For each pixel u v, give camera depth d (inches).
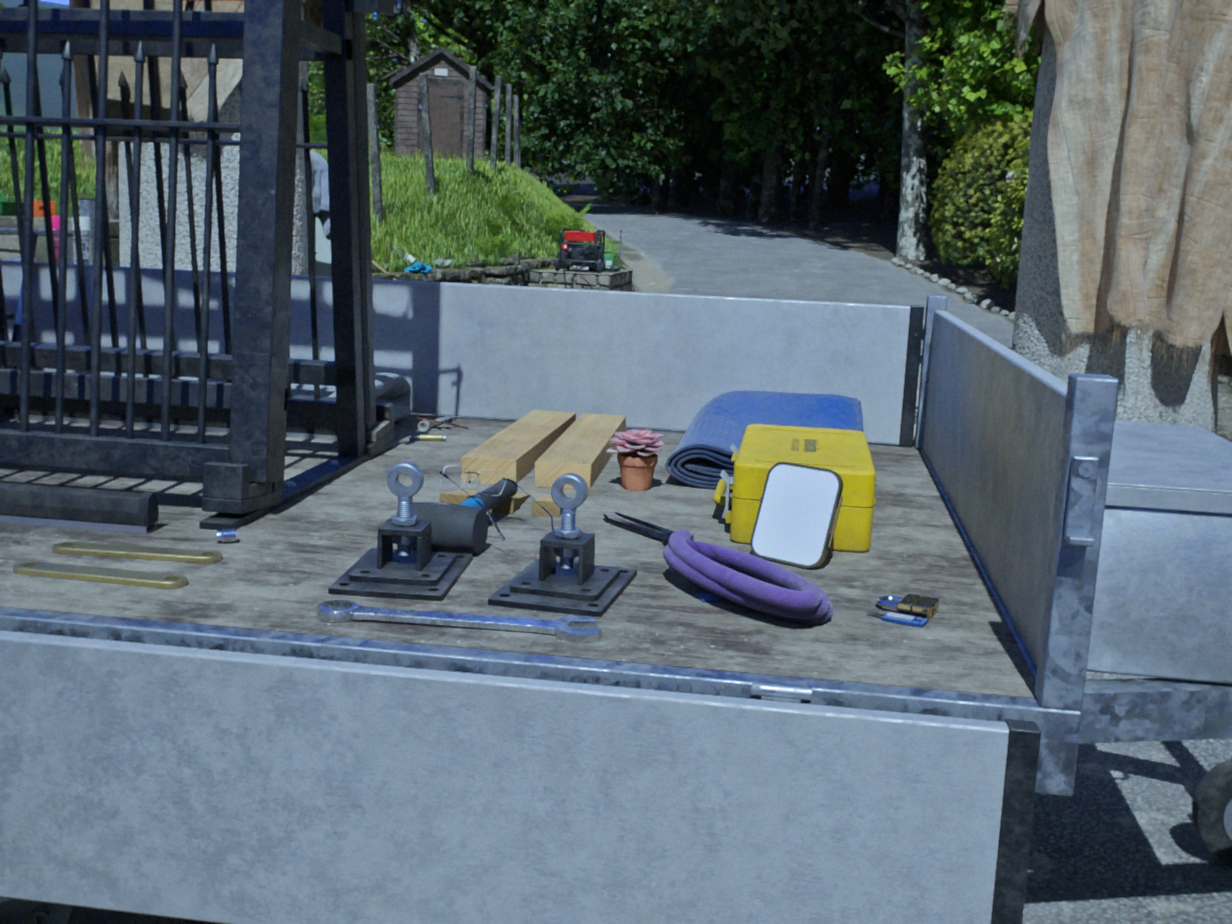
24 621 56.15
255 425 74.48
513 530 75.49
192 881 55.13
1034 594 56.40
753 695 51.57
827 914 51.36
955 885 50.46
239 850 54.61
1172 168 222.00
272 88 72.95
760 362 111.52
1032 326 241.27
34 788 55.57
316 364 91.62
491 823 52.83
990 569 69.05
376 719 52.90
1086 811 96.19
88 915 61.50
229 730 53.90
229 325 95.66
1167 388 230.50
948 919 50.69
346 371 91.40
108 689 54.42
